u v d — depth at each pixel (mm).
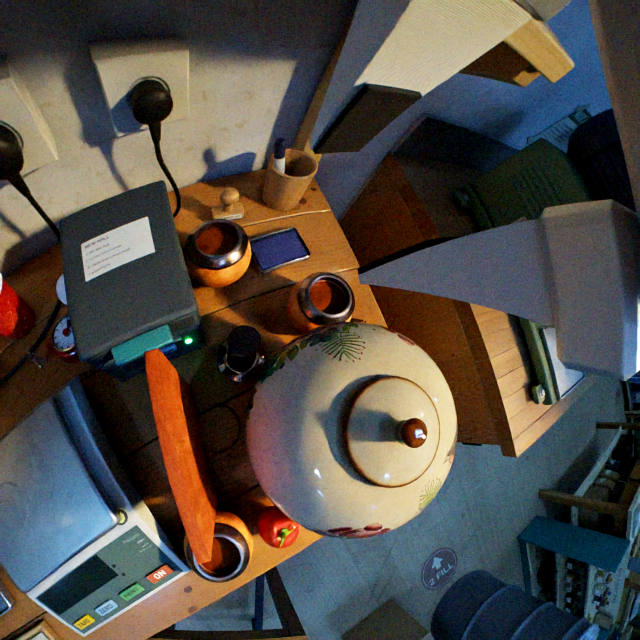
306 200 362
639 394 2715
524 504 1961
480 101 225
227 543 318
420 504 277
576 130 191
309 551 1288
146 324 202
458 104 236
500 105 230
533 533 1908
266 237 344
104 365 222
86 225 149
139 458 320
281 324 379
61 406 213
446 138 330
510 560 1976
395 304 638
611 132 149
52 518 208
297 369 223
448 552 1662
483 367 527
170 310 209
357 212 544
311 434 219
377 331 247
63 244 142
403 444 226
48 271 212
